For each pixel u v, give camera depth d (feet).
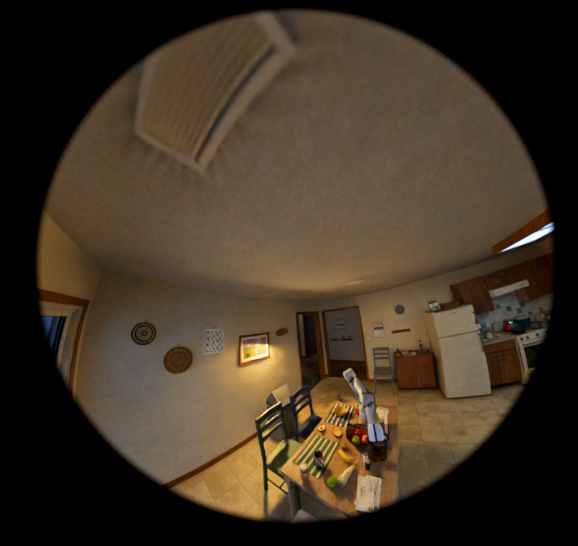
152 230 1.374
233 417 3.737
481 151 0.532
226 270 3.088
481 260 4.741
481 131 0.399
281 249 2.332
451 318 4.850
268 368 6.228
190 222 1.409
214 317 5.065
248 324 6.336
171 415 2.298
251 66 0.324
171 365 3.054
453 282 6.473
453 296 6.260
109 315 2.115
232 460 2.476
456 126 0.458
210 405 3.385
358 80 0.390
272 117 0.600
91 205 0.695
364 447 1.731
